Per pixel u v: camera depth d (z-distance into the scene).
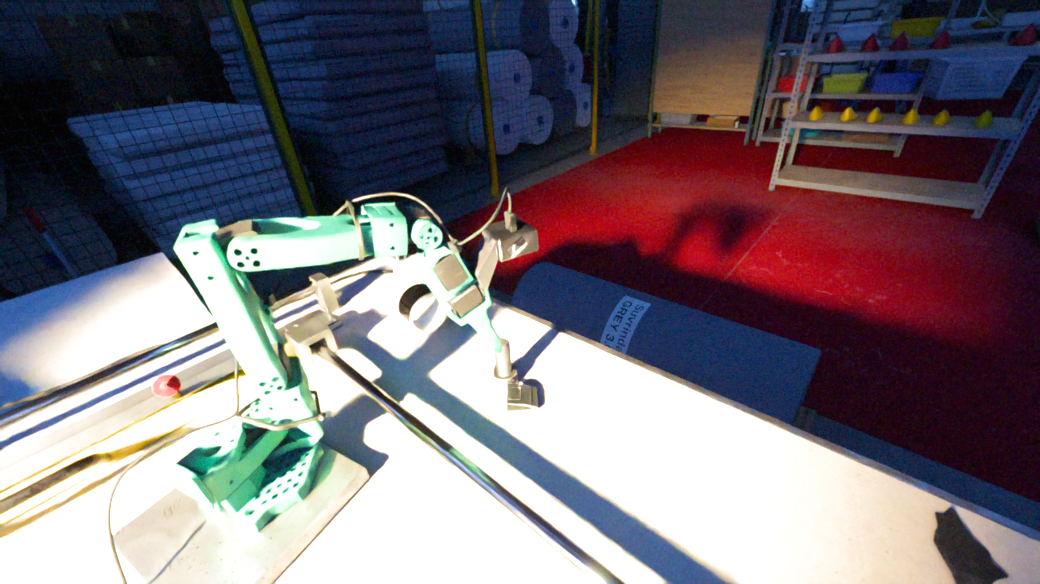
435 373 0.550
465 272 0.394
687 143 4.835
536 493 0.395
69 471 0.393
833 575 0.319
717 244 2.591
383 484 0.415
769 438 0.427
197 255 0.293
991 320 1.787
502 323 0.636
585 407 0.481
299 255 0.316
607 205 3.315
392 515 0.387
